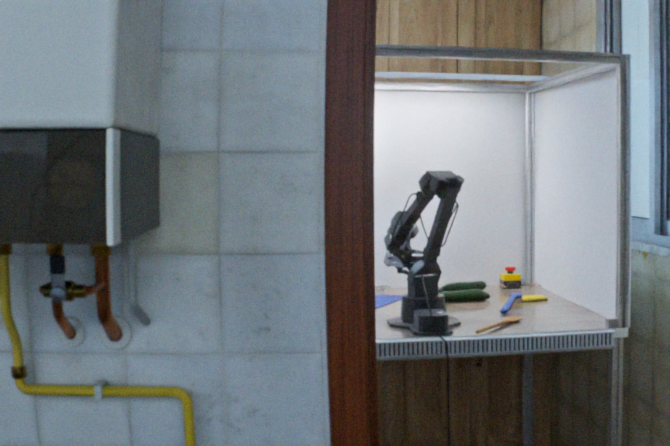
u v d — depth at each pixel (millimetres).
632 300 2775
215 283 1233
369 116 1329
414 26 3668
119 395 1160
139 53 1034
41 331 1162
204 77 1227
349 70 1270
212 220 1232
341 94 1268
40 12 867
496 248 3376
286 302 1260
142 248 1204
